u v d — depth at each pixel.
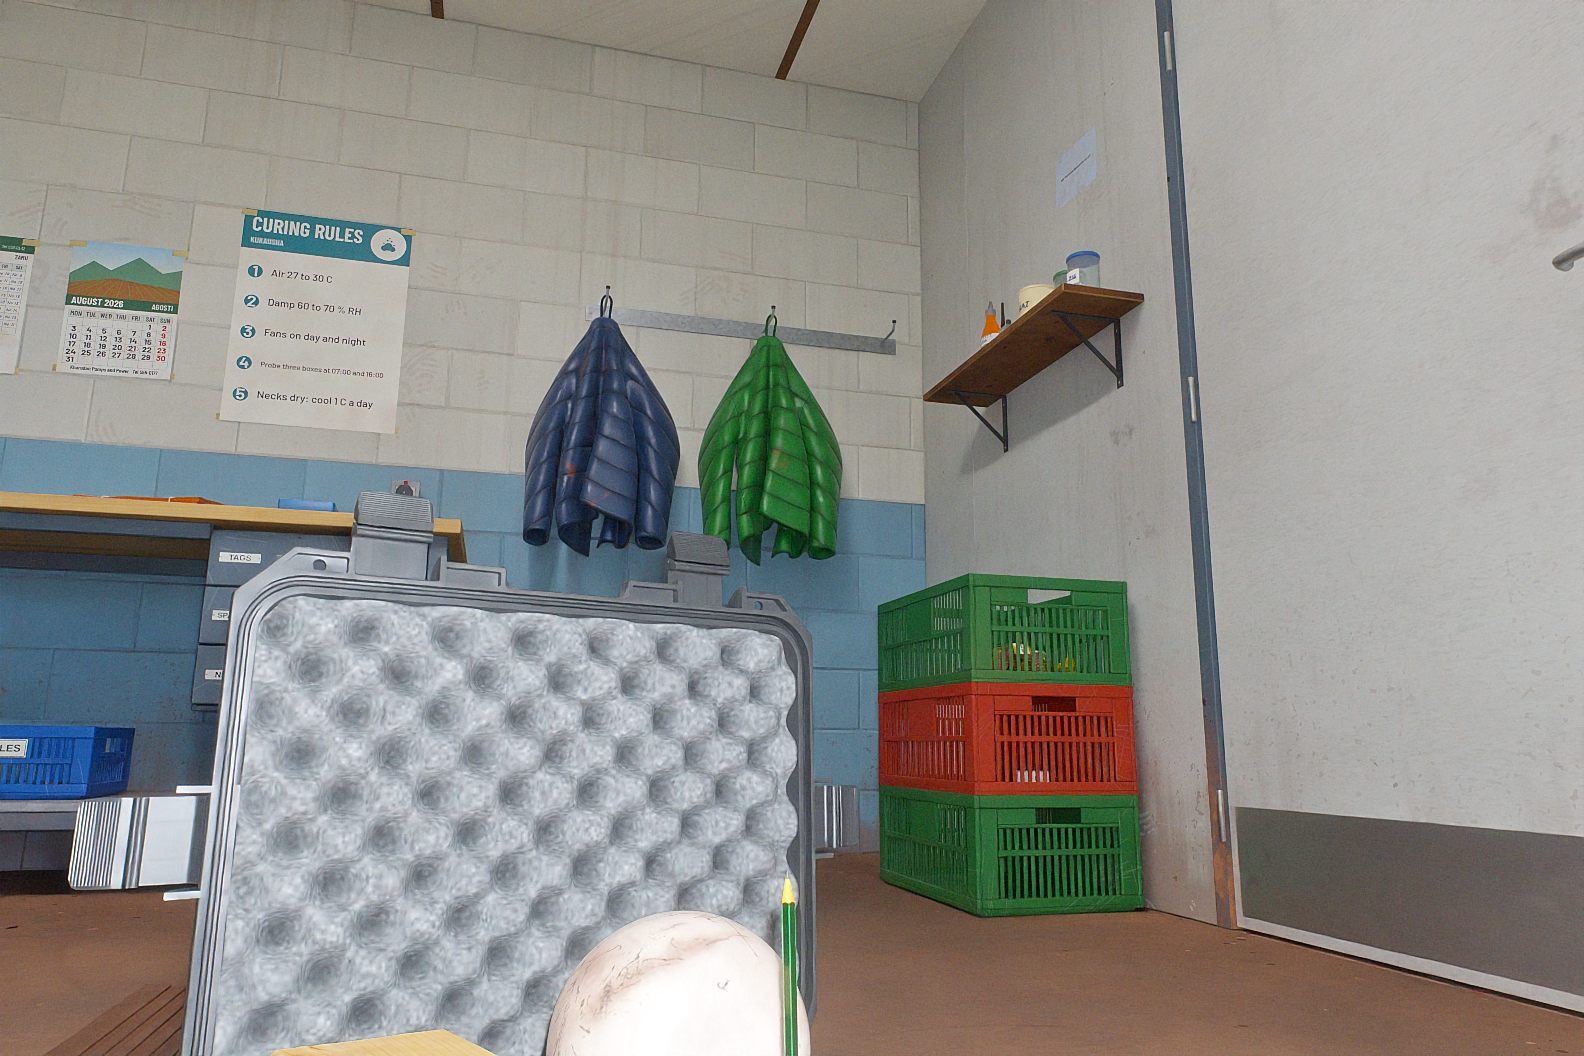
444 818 0.664
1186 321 2.366
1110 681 2.409
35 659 2.970
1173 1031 1.350
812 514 3.467
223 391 3.235
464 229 3.541
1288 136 2.102
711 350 3.695
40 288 3.157
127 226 3.256
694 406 3.641
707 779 0.767
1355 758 1.839
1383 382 1.832
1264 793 2.050
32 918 2.112
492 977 0.667
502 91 3.671
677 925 0.567
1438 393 1.721
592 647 0.763
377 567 0.690
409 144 3.547
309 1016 0.599
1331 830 1.880
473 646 0.699
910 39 3.757
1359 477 1.871
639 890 0.732
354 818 0.638
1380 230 1.860
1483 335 1.648
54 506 2.433
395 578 0.668
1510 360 1.600
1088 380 2.772
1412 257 1.789
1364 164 1.905
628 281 3.662
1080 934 2.039
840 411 3.783
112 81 3.328
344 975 0.623
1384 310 1.840
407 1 3.587
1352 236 1.922
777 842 0.799
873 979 1.633
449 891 0.661
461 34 3.671
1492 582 1.606
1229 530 2.199
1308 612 1.968
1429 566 1.717
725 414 3.507
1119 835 2.344
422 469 3.354
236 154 3.387
